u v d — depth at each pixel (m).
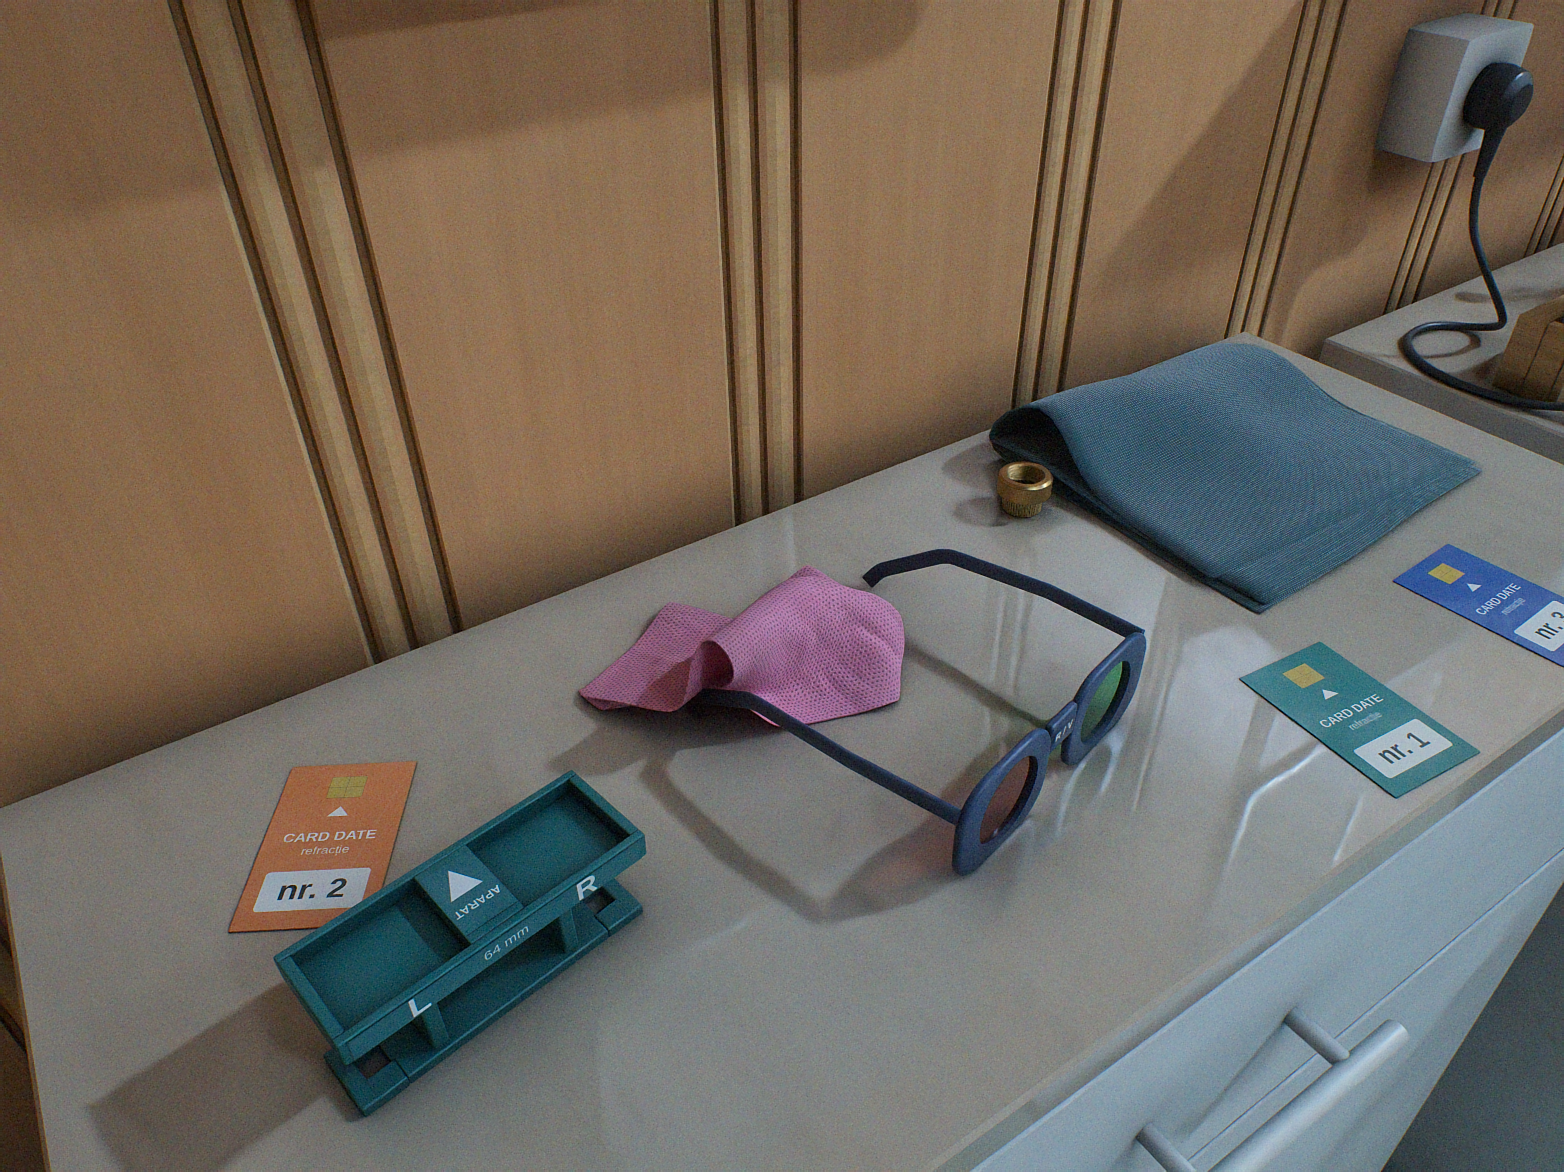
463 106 0.466
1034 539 0.626
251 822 0.475
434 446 0.536
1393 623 0.564
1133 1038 0.406
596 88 0.493
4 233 0.401
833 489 0.670
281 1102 0.378
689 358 0.593
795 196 0.582
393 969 0.366
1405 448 0.684
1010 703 0.523
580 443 0.581
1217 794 0.477
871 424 0.693
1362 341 0.902
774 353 0.623
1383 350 0.889
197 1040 0.396
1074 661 0.546
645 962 0.418
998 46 0.602
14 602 0.466
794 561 0.614
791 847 0.459
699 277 0.571
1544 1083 0.981
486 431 0.548
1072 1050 0.388
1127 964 0.414
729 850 0.459
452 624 0.598
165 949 0.426
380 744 0.510
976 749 0.501
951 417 0.730
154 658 0.512
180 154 0.419
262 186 0.439
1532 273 1.003
